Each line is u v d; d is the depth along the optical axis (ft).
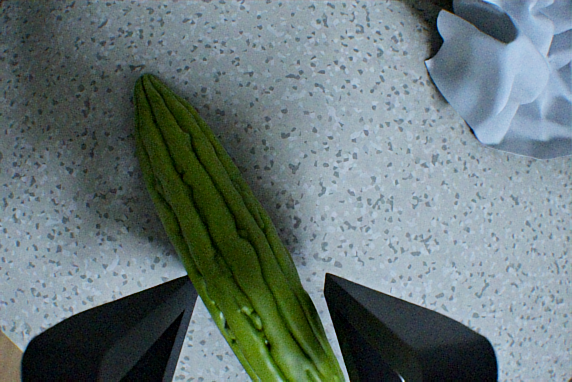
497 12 0.411
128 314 0.289
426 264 0.524
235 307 0.379
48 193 0.485
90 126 0.493
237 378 0.497
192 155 0.398
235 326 0.383
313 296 0.510
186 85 0.506
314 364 0.392
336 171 0.518
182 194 0.387
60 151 0.488
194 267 0.401
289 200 0.512
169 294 0.356
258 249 0.392
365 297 0.355
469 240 0.531
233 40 0.514
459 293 0.527
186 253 0.397
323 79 0.522
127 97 0.499
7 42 0.485
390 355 0.268
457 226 0.530
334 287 0.424
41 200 0.484
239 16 0.516
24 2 0.489
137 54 0.502
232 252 0.378
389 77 0.530
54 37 0.492
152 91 0.435
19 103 0.485
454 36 0.466
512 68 0.402
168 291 0.366
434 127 0.533
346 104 0.523
